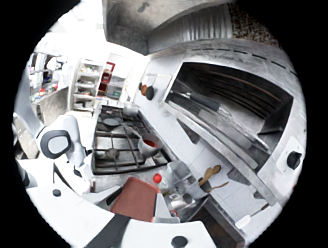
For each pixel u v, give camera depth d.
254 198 0.186
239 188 0.301
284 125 0.052
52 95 0.727
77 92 1.828
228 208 0.297
